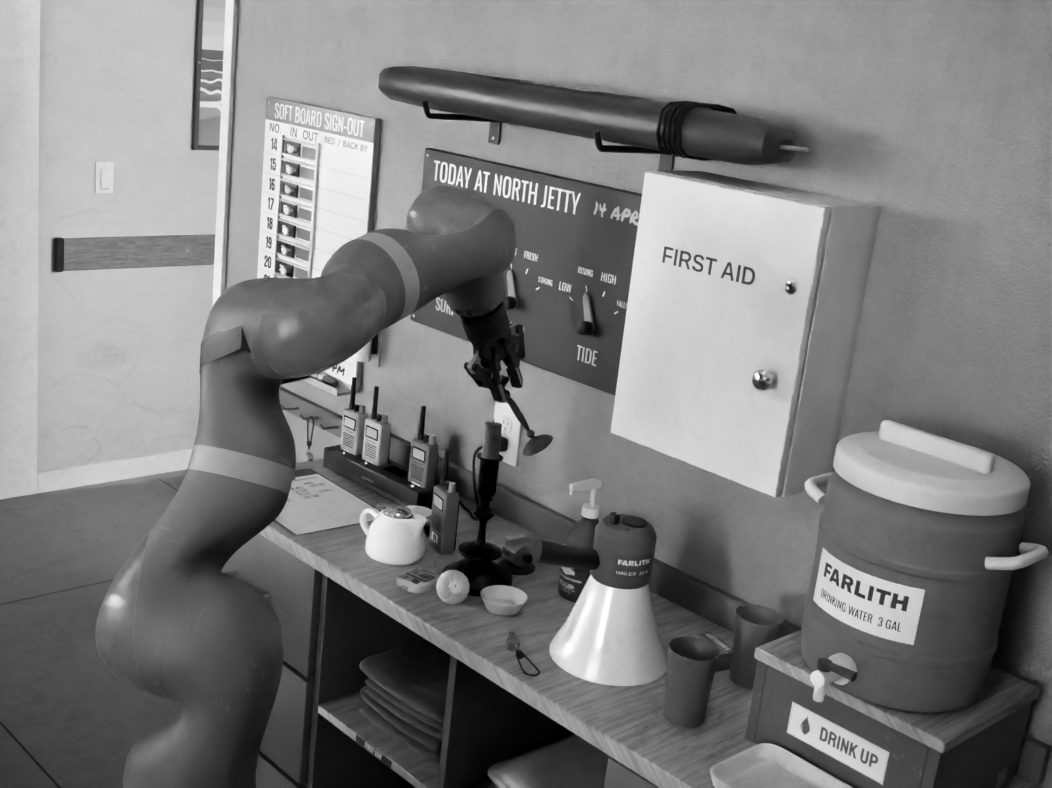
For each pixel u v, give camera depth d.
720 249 2.044
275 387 1.755
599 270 2.421
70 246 4.718
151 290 5.014
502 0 2.556
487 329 2.078
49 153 4.594
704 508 2.322
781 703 1.874
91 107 4.653
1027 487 1.712
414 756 2.364
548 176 2.492
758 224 1.985
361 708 2.482
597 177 2.423
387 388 2.972
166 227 4.985
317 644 2.481
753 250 1.998
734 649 2.088
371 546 2.404
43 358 4.788
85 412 4.964
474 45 2.630
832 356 2.018
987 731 1.783
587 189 2.420
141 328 5.029
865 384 2.052
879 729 1.757
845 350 2.040
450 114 2.517
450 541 2.473
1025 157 1.823
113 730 3.399
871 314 2.030
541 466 2.623
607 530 2.047
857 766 1.790
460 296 2.032
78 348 4.872
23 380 4.746
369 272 1.776
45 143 4.575
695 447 2.126
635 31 2.317
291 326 1.654
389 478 2.716
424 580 2.307
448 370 2.805
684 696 1.924
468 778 2.277
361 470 2.777
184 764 1.628
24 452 4.825
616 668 2.045
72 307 4.811
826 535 1.782
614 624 2.051
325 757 2.556
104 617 1.639
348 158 2.957
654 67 2.294
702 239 2.068
